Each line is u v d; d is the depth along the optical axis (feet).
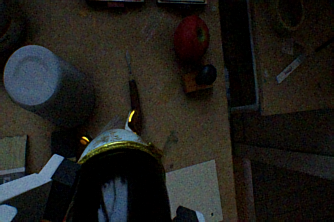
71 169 0.286
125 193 0.300
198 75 1.183
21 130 1.022
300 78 1.565
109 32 1.161
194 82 1.201
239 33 2.355
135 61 1.188
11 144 0.988
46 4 1.087
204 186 1.242
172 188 1.192
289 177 4.390
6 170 0.953
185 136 1.235
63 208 0.267
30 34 1.059
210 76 1.050
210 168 1.259
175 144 1.216
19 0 1.056
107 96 1.136
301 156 2.583
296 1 1.525
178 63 1.253
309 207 4.472
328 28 1.670
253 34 1.535
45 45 1.074
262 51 1.493
